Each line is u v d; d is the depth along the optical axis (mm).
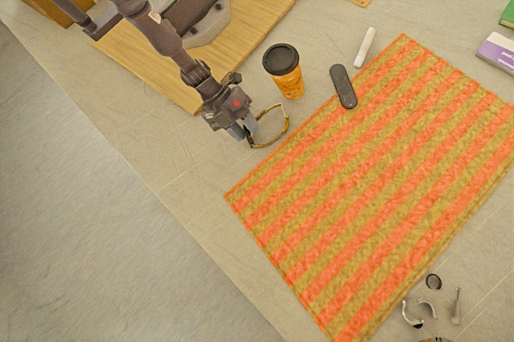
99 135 1773
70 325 1349
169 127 868
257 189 756
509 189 696
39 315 1381
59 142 1782
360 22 962
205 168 801
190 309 1325
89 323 1344
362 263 658
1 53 2170
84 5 1112
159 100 914
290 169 770
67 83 983
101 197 1601
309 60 918
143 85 946
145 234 1490
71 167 1700
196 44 958
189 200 767
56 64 1026
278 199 740
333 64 902
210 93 722
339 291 640
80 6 1103
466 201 691
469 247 653
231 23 1000
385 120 800
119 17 843
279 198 740
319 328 619
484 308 604
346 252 671
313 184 746
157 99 916
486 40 860
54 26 1112
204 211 750
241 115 749
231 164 798
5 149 1802
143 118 891
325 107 837
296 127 824
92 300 1384
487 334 585
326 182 745
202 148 827
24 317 1384
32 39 1094
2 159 1773
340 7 1000
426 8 958
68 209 1592
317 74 893
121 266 1436
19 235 1558
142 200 1569
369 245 673
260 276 673
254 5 1025
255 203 741
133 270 1422
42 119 1870
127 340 1299
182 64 672
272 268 677
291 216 718
